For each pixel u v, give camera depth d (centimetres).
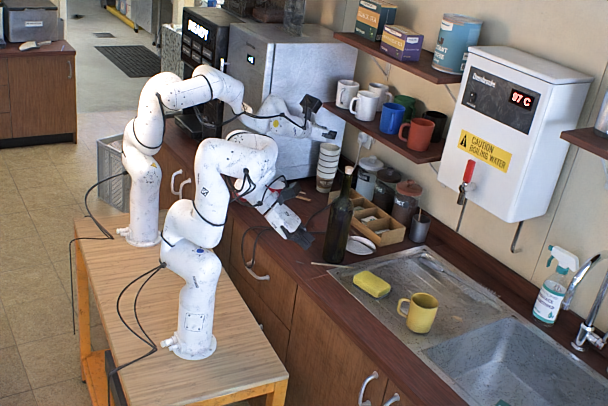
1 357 262.3
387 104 219.0
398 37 201.4
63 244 345.6
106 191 392.3
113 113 531.7
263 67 223.1
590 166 176.3
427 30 220.7
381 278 201.8
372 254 212.5
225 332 180.4
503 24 193.6
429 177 230.9
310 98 215.4
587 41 171.0
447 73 195.3
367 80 252.2
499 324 189.8
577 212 182.1
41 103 435.4
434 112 218.0
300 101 237.8
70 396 249.8
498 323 189.1
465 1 204.6
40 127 442.7
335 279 195.5
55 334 280.7
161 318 181.9
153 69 657.7
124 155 208.6
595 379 169.8
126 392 156.3
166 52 494.8
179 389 158.2
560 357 178.7
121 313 181.3
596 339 176.0
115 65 654.1
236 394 163.1
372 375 171.2
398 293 195.6
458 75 195.0
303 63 230.5
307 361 202.7
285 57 224.8
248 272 229.1
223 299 194.1
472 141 186.6
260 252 218.8
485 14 198.7
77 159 442.9
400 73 235.5
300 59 228.9
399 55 202.0
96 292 188.4
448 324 185.1
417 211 236.8
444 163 197.6
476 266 215.5
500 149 178.5
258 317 227.8
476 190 188.3
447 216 226.3
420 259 214.3
